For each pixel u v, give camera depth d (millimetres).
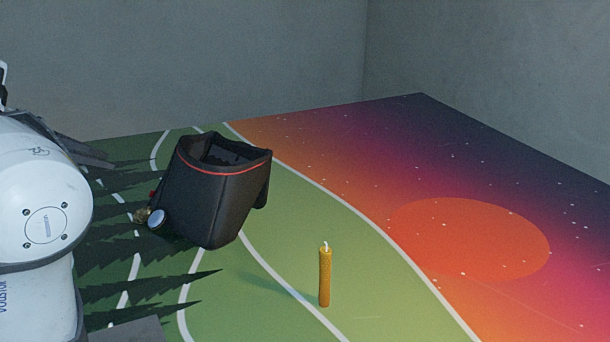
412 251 1079
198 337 875
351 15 2370
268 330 889
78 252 1063
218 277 1001
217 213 1060
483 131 1583
